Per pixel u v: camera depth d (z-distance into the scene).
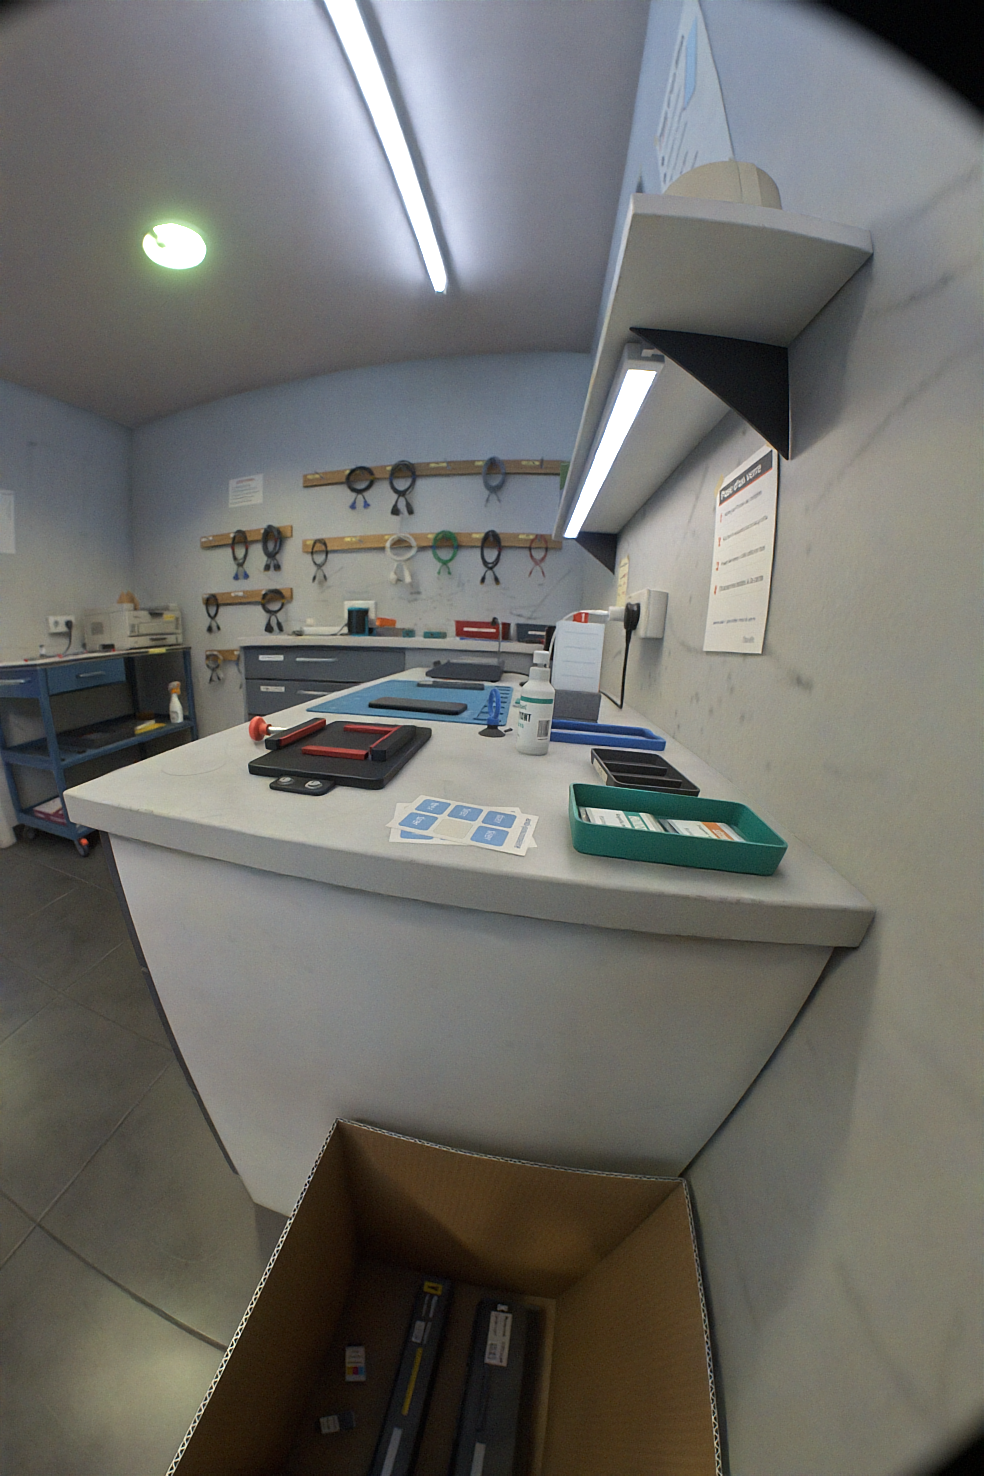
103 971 1.066
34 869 1.515
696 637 0.503
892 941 0.164
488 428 1.568
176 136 0.439
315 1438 0.255
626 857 0.241
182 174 0.546
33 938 1.141
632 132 0.421
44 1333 0.298
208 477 1.932
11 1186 0.489
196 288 0.982
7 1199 0.465
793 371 0.234
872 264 0.119
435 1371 0.325
